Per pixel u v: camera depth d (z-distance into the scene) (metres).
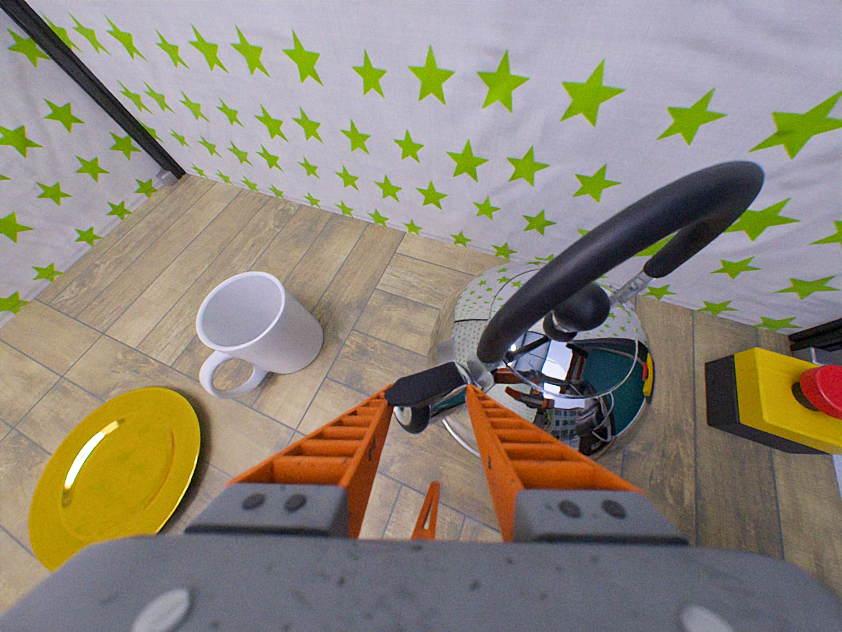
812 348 0.268
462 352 0.193
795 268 0.230
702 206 0.080
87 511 0.252
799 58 0.140
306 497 0.064
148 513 0.244
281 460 0.079
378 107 0.250
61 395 0.314
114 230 0.435
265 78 0.268
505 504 0.075
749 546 0.218
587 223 0.270
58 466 0.266
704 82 0.160
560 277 0.088
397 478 0.256
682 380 0.279
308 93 0.265
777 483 0.235
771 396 0.218
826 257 0.214
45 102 0.341
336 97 0.257
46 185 0.362
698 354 0.290
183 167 0.479
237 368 0.315
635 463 0.249
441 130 0.246
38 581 0.236
